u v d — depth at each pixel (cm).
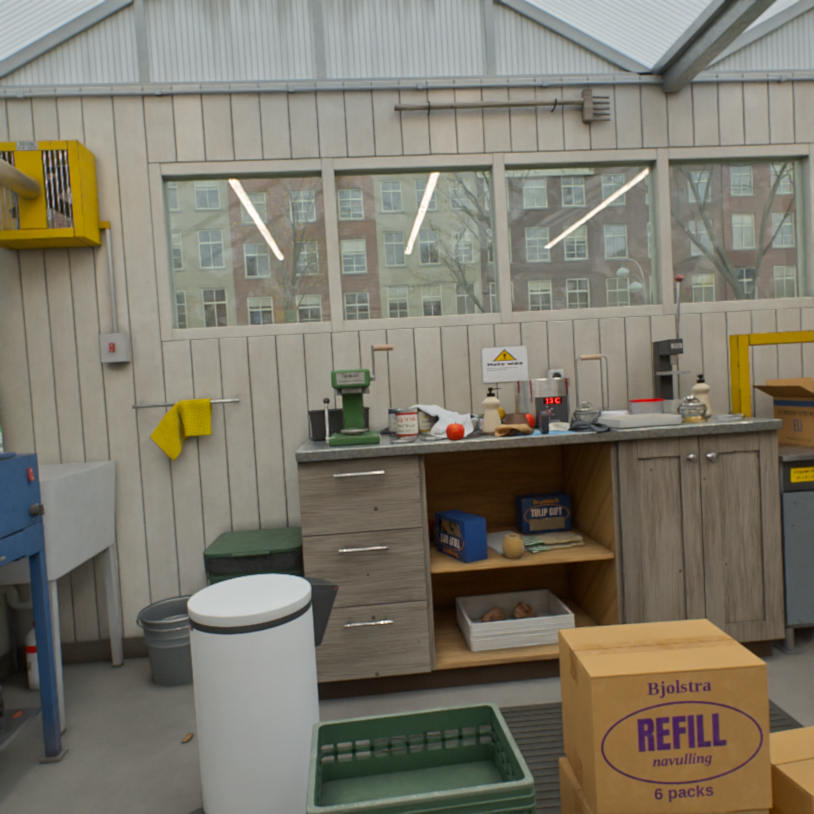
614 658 116.4
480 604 250.0
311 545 205.8
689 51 245.8
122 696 225.2
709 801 111.4
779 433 259.4
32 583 184.7
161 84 254.5
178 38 256.1
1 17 232.8
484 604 250.2
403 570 208.6
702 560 217.0
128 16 254.2
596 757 110.6
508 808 104.9
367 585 207.8
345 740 128.4
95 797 168.2
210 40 257.2
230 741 140.1
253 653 139.5
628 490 213.9
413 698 211.3
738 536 218.6
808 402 240.6
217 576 229.5
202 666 142.2
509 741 117.9
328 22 260.7
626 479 213.8
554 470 268.7
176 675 230.1
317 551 206.1
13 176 216.0
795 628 248.9
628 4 243.8
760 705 111.0
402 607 209.0
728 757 111.2
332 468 205.5
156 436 247.6
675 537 216.7
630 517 214.3
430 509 264.9
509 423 225.8
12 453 173.5
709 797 111.4
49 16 244.5
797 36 277.3
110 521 244.4
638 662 114.2
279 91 254.5
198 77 257.3
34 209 234.3
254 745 140.0
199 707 144.7
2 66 249.4
